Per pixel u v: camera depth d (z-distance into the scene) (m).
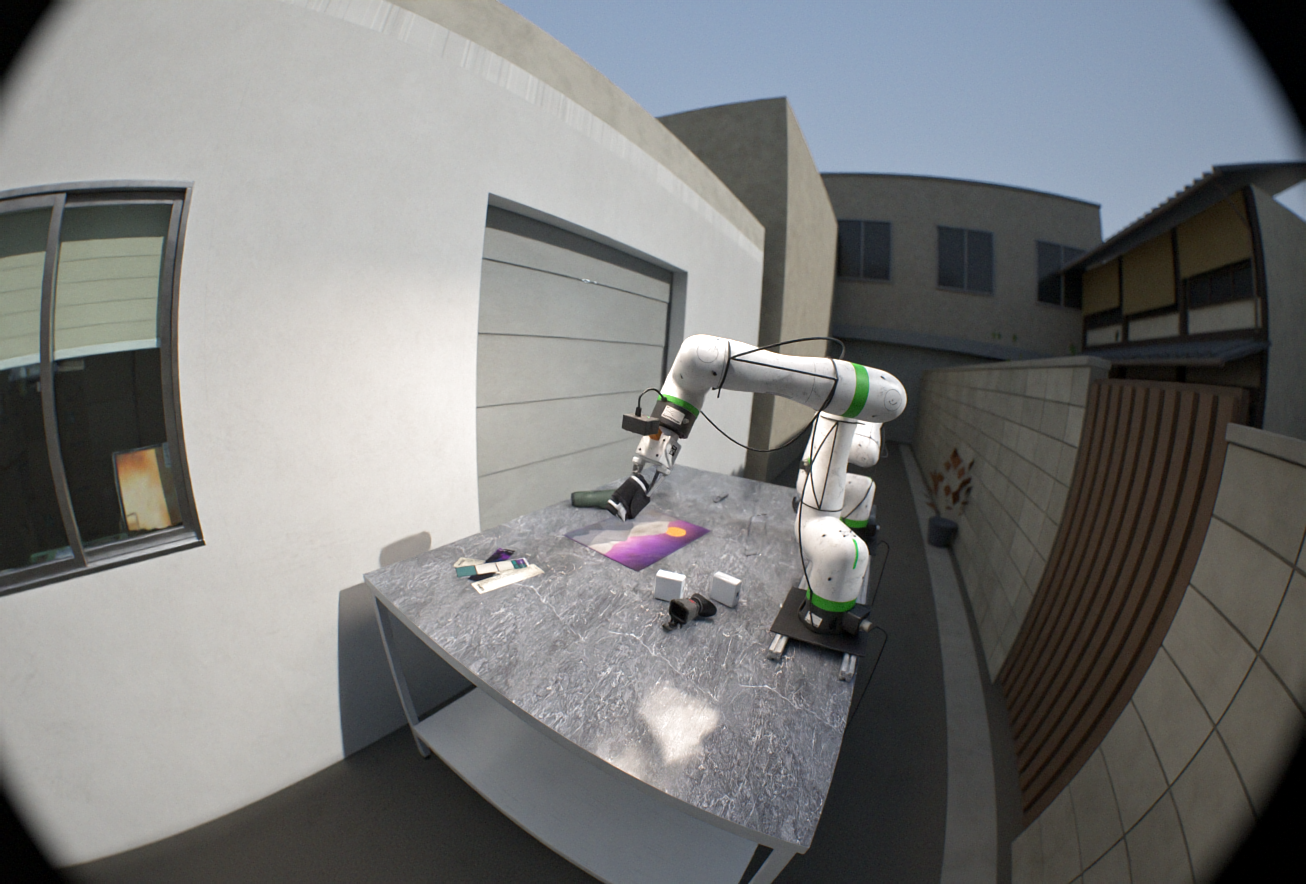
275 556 0.948
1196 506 0.472
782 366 0.824
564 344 2.179
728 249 3.517
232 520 0.825
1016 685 1.312
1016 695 1.274
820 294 7.142
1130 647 0.610
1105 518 0.986
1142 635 0.571
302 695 0.993
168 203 0.521
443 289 1.355
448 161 1.225
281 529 0.965
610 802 1.012
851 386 0.810
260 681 0.863
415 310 1.278
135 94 0.275
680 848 0.848
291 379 0.953
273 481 0.937
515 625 0.962
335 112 0.824
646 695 0.768
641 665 0.861
